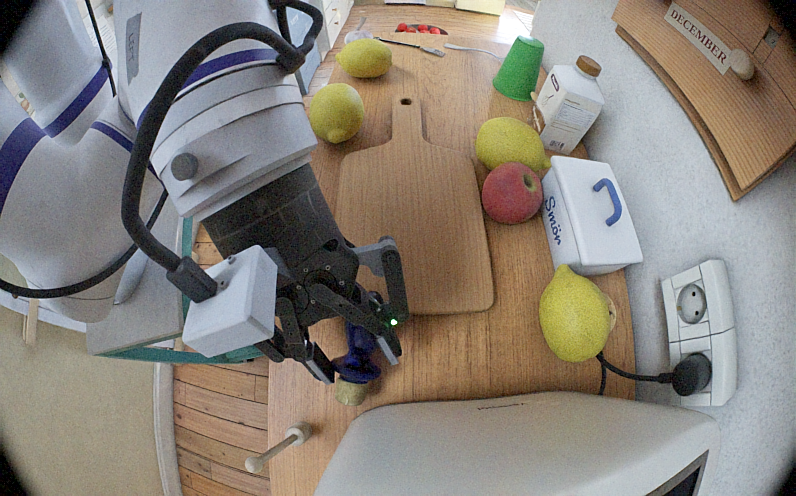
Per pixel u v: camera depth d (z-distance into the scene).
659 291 0.224
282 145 0.111
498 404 0.197
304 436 0.201
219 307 0.078
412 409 0.199
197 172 0.087
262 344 0.180
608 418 0.110
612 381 0.238
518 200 0.251
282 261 0.128
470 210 0.297
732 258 0.119
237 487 0.796
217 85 0.082
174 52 0.065
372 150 0.327
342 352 0.254
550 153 0.354
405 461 0.100
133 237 0.055
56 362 0.314
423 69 0.421
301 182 0.133
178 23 0.059
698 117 0.136
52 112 0.093
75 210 0.086
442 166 0.319
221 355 0.814
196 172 0.086
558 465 0.076
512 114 0.381
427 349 0.257
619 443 0.077
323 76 1.737
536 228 0.307
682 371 0.131
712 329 0.119
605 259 0.221
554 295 0.227
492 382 0.245
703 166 0.148
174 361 0.558
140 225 0.057
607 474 0.060
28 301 0.218
